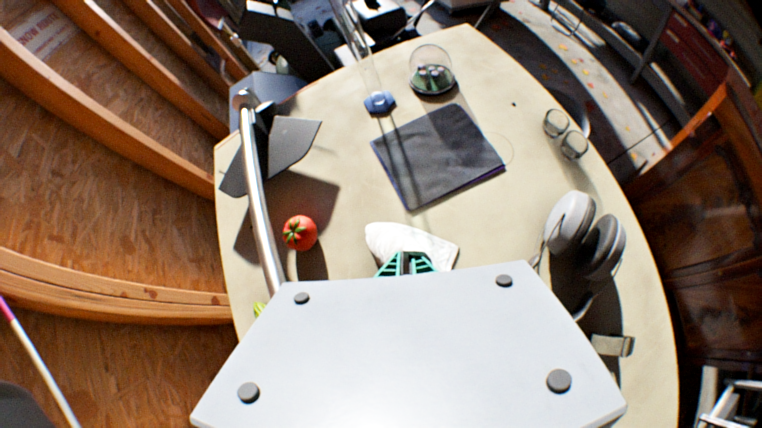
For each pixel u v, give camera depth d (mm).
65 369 141
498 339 53
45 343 121
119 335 314
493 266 86
